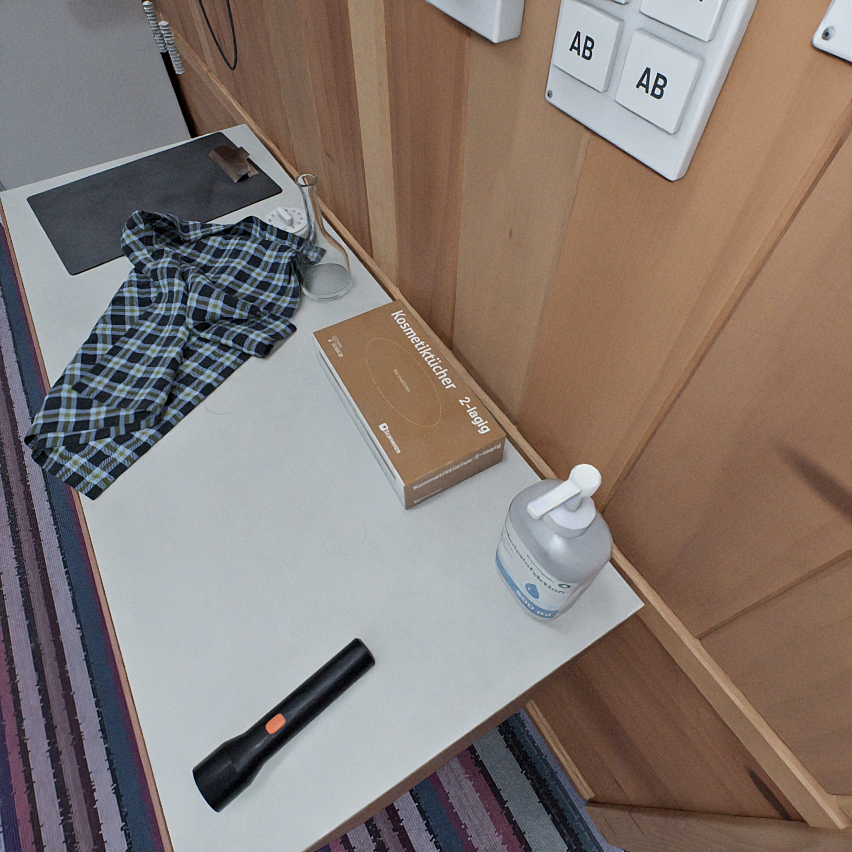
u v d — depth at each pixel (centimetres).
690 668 48.6
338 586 48.4
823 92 21.8
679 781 63.5
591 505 36.2
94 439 57.2
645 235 32.7
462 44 39.6
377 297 69.9
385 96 53.1
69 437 57.2
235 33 86.2
